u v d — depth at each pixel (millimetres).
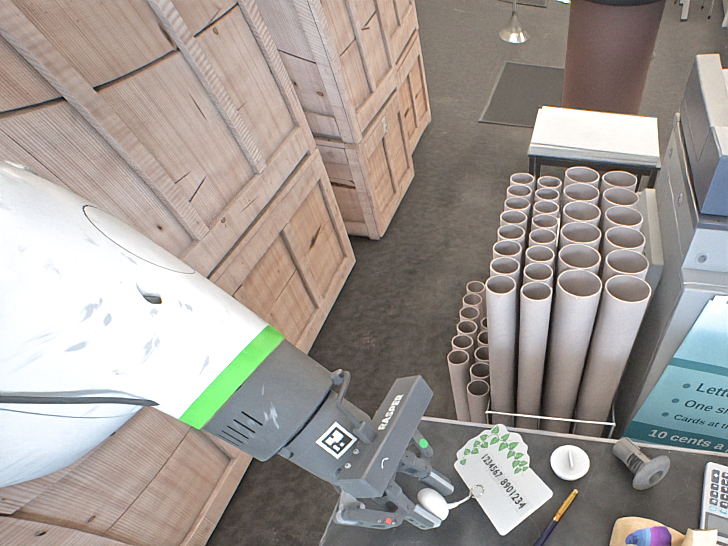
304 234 1831
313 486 1543
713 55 969
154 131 1204
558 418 946
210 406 313
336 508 534
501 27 4911
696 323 860
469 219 2655
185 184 1256
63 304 272
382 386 1834
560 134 1705
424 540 514
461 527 525
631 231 841
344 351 1943
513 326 774
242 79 1501
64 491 1040
